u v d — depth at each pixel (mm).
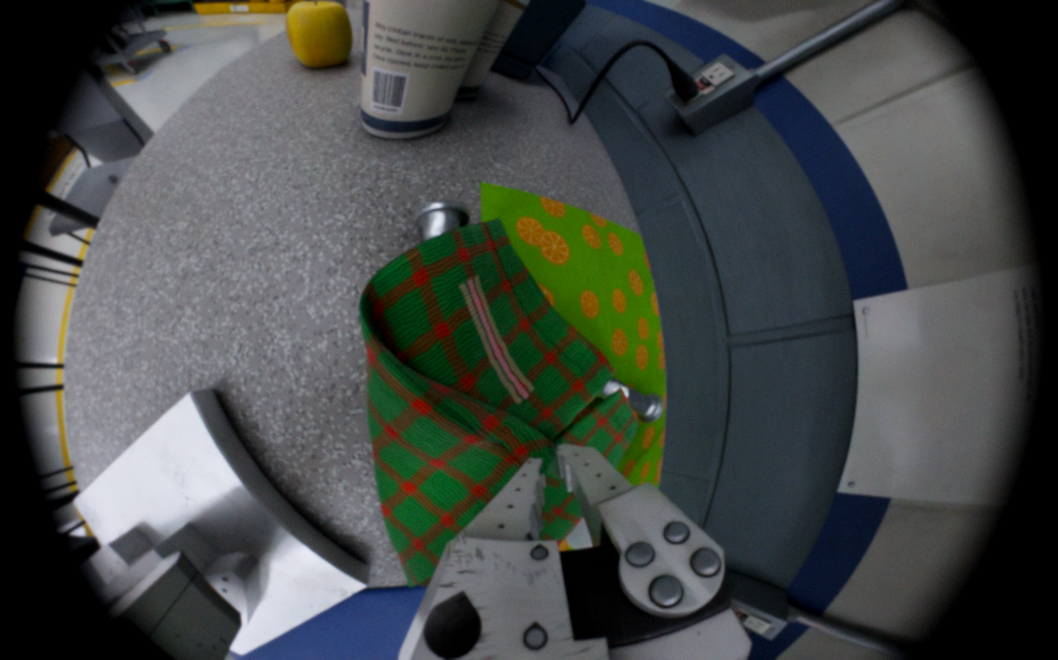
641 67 171
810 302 87
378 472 73
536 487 66
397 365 66
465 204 139
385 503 67
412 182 118
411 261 87
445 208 98
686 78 90
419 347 93
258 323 53
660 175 231
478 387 104
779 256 114
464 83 124
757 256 139
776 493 81
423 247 90
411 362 92
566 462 78
